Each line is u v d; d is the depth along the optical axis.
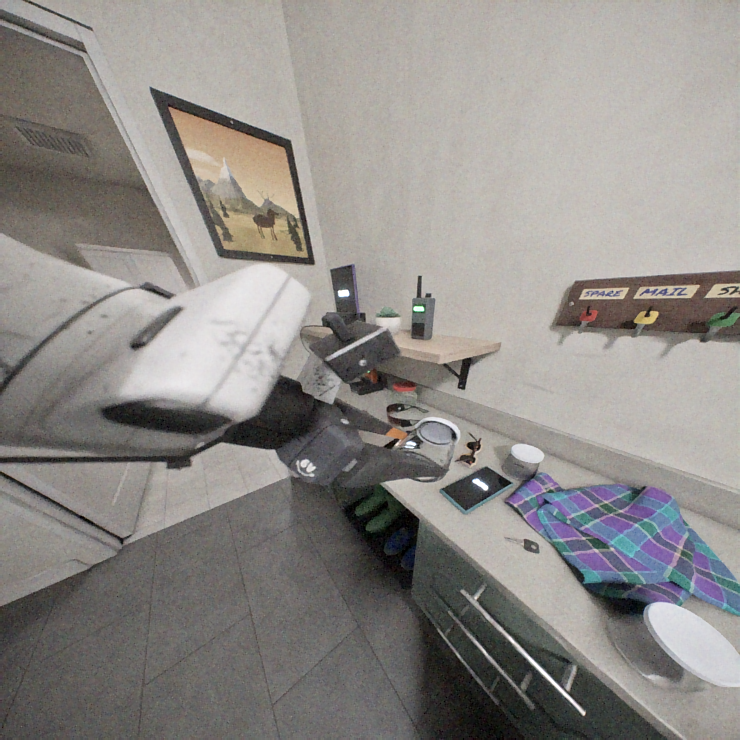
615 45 0.297
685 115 0.282
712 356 0.344
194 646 0.784
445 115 0.463
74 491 0.974
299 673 0.725
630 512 0.393
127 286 0.080
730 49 0.249
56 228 1.976
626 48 0.292
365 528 1.185
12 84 1.112
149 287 0.097
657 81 0.286
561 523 0.393
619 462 0.478
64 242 2.030
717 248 0.304
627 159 0.326
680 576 0.304
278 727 0.633
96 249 2.028
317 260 0.990
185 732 0.626
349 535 1.154
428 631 0.815
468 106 0.431
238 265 0.842
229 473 1.584
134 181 1.995
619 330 0.407
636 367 0.411
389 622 0.838
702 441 0.389
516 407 0.621
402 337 0.661
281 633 0.813
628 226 0.351
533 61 0.352
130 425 0.063
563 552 0.348
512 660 0.443
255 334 0.057
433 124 0.485
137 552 1.083
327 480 0.123
